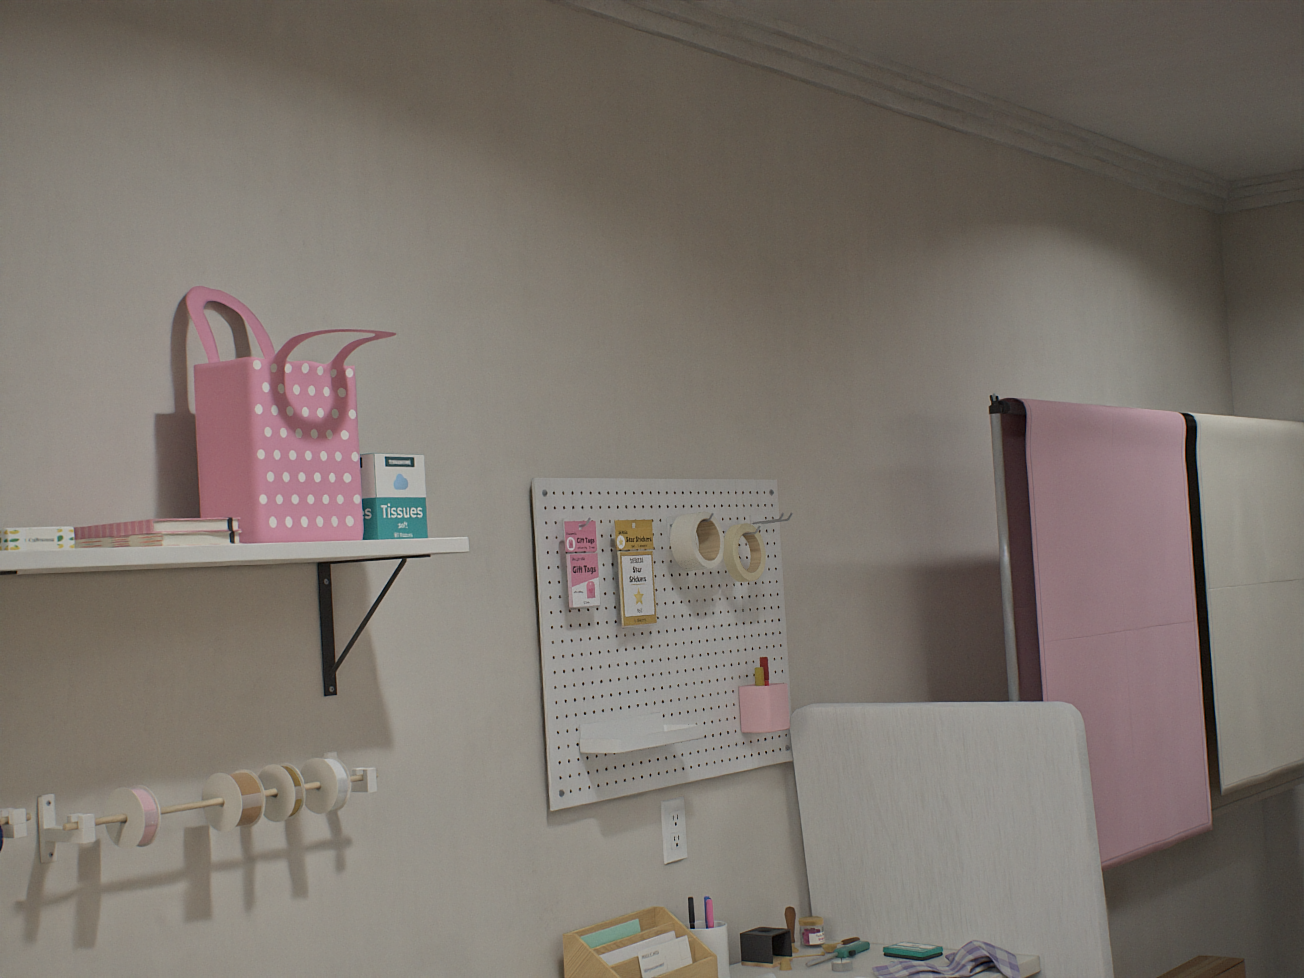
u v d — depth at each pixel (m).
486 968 3.138
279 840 2.805
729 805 3.722
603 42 3.578
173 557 2.382
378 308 3.050
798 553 3.988
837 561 4.109
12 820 2.349
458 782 3.117
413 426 3.094
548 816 3.290
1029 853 3.571
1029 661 4.211
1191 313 5.870
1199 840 5.610
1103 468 4.425
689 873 3.602
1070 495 4.270
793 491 3.990
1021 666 4.179
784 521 3.954
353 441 2.733
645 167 3.656
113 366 2.630
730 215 3.877
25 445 2.509
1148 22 4.145
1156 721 4.554
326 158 2.983
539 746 3.285
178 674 2.680
